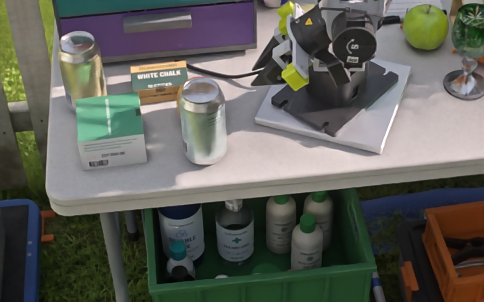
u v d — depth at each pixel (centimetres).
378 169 137.9
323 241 186.7
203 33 152.9
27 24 193.7
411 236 195.2
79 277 214.0
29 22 193.4
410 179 140.6
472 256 189.2
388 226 222.8
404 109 146.7
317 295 165.1
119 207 137.3
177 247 169.8
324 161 138.7
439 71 153.2
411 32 153.8
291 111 143.7
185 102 130.5
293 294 164.0
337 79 128.4
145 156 138.4
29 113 213.7
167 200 137.4
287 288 161.8
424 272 188.2
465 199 226.0
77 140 143.1
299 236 175.5
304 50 124.0
